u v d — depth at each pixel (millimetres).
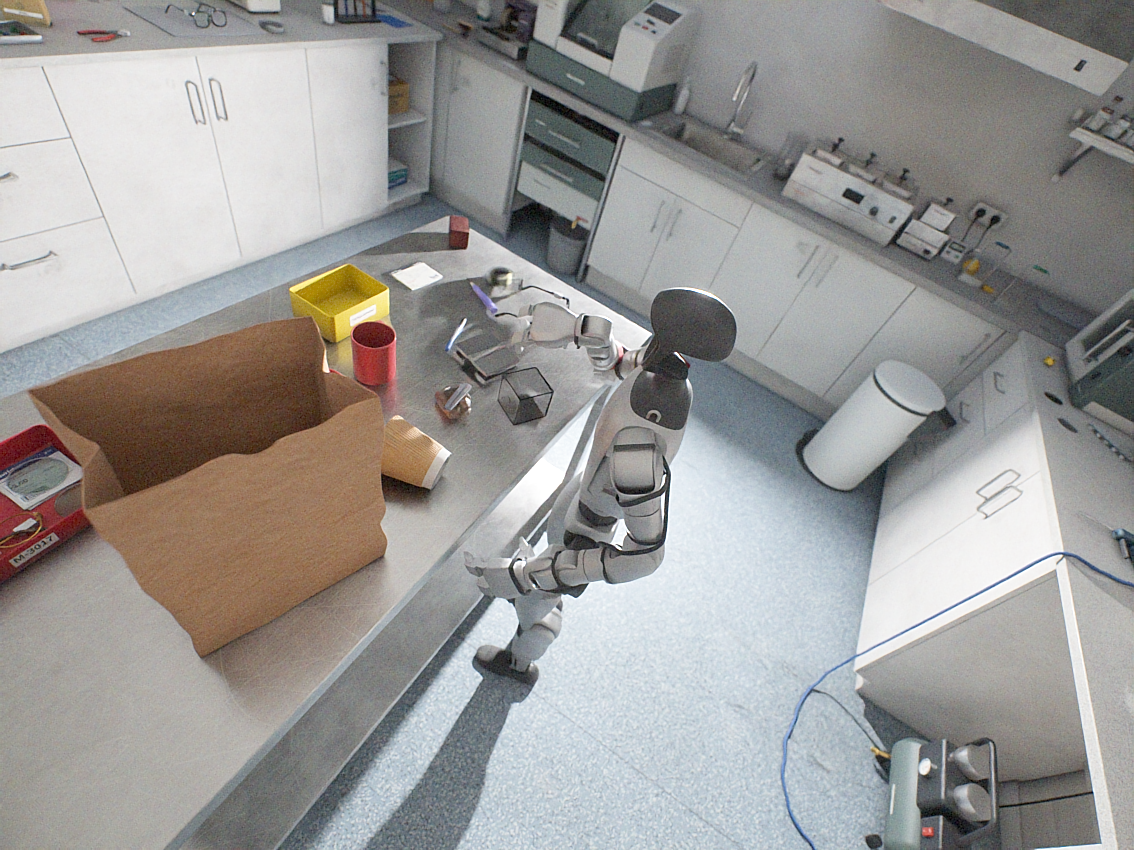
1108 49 1752
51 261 1787
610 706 1637
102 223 1853
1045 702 1516
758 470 2521
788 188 2396
